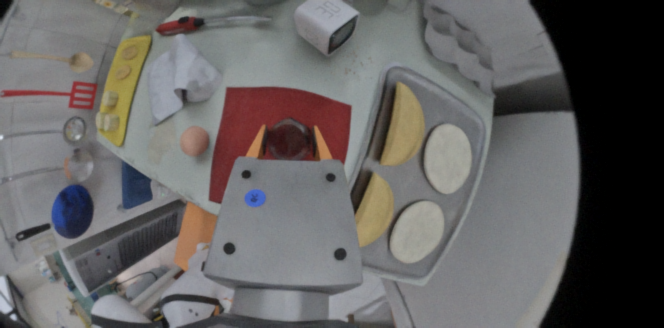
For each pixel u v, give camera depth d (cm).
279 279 6.9
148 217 98.3
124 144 32.1
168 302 24.2
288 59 21.3
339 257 7.2
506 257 8.2
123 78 29.7
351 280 6.5
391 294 38.6
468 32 9.7
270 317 5.9
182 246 50.7
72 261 39.6
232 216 9.2
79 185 36.5
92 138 39.9
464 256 19.6
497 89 14.7
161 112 26.7
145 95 28.5
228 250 7.7
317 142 16.2
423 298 25.5
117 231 73.4
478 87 12.2
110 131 33.0
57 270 135.5
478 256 15.6
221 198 26.5
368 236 19.3
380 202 18.4
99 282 57.8
